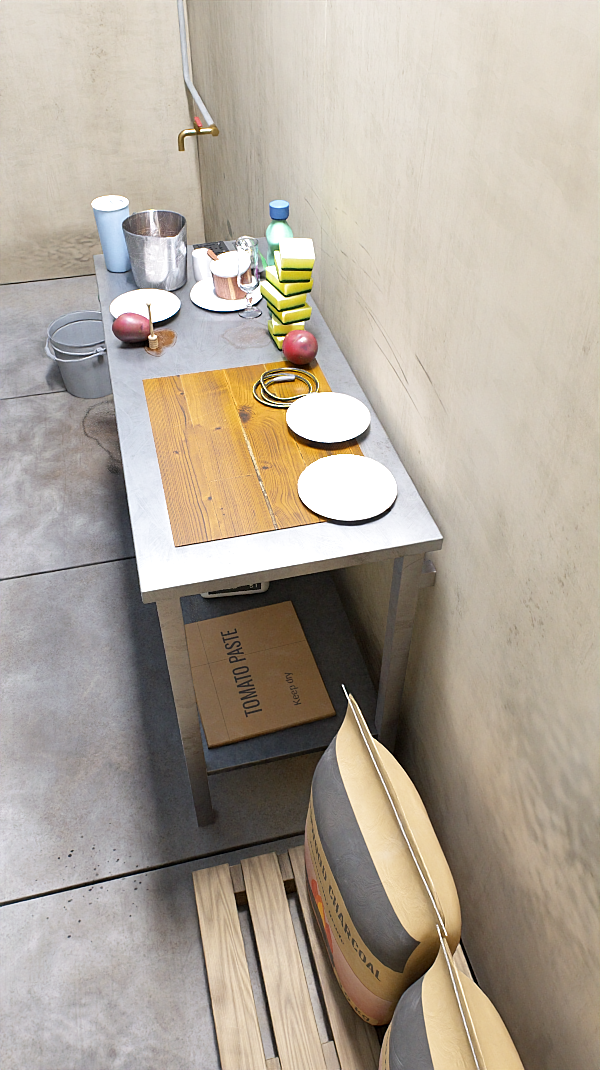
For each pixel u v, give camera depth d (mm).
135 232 1971
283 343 1709
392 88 1261
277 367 1719
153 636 2268
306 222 1934
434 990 1083
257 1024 1483
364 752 1304
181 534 1343
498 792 1326
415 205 1250
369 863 1239
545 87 847
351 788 1316
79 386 3085
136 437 1542
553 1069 1291
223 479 1447
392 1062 1097
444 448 1304
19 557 2495
